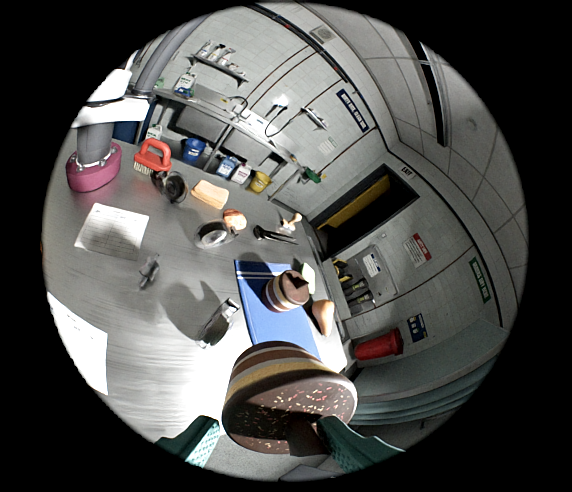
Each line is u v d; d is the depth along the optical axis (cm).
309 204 310.8
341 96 125.2
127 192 18.1
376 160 229.5
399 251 175.5
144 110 10.3
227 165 154.3
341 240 449.4
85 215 8.4
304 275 44.0
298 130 172.1
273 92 116.9
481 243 68.8
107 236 12.3
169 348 13.1
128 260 14.8
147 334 11.8
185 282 21.6
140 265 16.3
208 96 98.4
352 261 227.1
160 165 23.4
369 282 195.7
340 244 416.1
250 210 47.7
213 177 43.1
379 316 170.3
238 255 34.2
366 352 133.7
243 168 166.0
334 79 101.7
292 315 34.4
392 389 63.5
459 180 92.1
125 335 8.8
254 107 131.2
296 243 56.4
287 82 106.1
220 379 14.9
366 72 82.5
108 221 13.0
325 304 36.8
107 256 11.5
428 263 136.4
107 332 6.5
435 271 125.2
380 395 64.0
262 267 37.0
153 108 74.2
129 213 17.4
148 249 18.7
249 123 148.3
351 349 171.3
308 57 72.0
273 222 53.5
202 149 130.5
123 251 14.4
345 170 247.7
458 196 103.7
